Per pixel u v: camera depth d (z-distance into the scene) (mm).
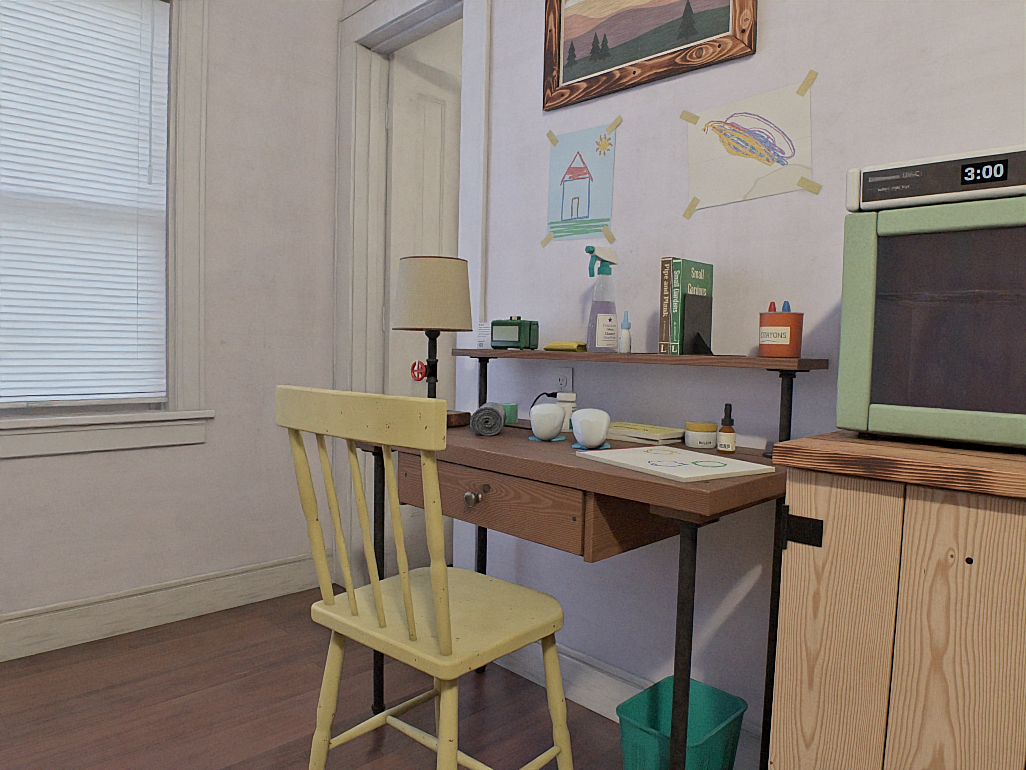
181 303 2214
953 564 779
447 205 2795
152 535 2212
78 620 2056
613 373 1719
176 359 2219
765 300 1433
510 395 1981
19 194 1910
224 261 2328
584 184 1766
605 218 1722
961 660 774
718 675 1530
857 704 858
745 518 1477
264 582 2481
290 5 2429
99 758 1492
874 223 941
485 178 2020
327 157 2574
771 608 1336
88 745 1538
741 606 1488
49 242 1971
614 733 1670
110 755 1505
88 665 1926
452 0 2171
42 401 1990
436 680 1551
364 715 1726
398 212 2631
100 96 2036
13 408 1962
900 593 821
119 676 1872
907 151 1229
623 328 1547
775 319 1276
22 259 1930
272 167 2426
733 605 1501
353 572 2629
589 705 1782
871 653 846
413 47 2813
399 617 1243
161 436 2201
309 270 2552
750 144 1443
